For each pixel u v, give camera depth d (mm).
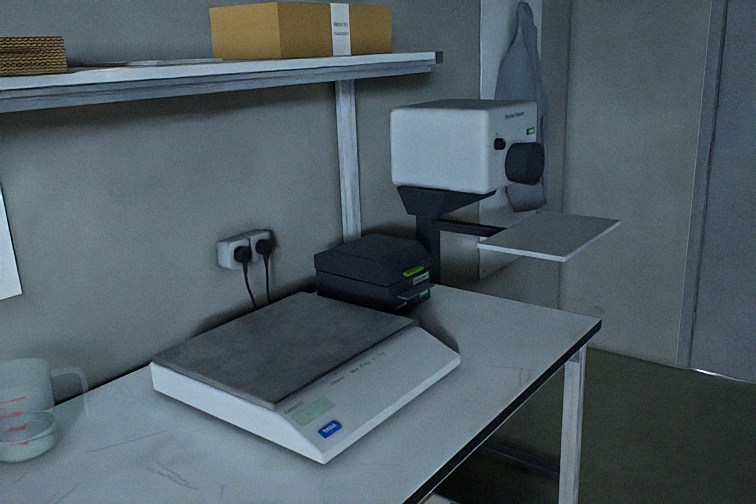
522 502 2358
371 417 1198
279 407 1165
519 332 1598
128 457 1160
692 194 3025
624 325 3376
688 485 2414
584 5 3100
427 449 1151
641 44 2995
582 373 1700
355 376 1279
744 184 2904
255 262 1777
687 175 3018
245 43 1426
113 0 1360
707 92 2885
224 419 1241
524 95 2656
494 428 1247
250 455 1153
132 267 1485
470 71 2502
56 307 1359
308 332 1428
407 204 2067
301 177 1868
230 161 1660
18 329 1305
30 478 1112
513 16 2687
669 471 2496
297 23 1397
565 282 3510
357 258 1678
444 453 1138
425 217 2237
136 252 1487
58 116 1306
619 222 2089
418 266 1726
